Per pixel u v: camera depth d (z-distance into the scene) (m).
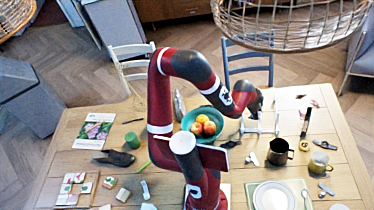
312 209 1.195
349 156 1.318
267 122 1.527
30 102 2.446
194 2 3.213
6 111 3.156
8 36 0.754
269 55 1.885
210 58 3.078
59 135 1.762
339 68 2.633
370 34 1.932
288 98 1.604
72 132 1.757
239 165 1.396
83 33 3.941
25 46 4.017
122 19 2.820
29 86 2.351
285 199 1.237
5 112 3.148
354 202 1.186
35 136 2.824
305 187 1.260
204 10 3.293
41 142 2.755
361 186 1.222
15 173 2.569
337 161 1.314
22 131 2.906
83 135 1.715
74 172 1.544
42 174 1.592
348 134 1.391
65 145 1.699
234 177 1.360
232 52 3.072
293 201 1.215
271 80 2.012
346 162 1.302
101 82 3.172
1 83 2.202
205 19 3.583
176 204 1.331
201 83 0.932
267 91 1.668
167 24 3.677
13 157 2.699
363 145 2.105
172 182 1.406
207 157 0.883
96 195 1.441
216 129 1.535
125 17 2.809
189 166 0.865
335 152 1.344
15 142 2.824
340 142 1.373
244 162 1.401
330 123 1.449
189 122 1.584
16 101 2.365
